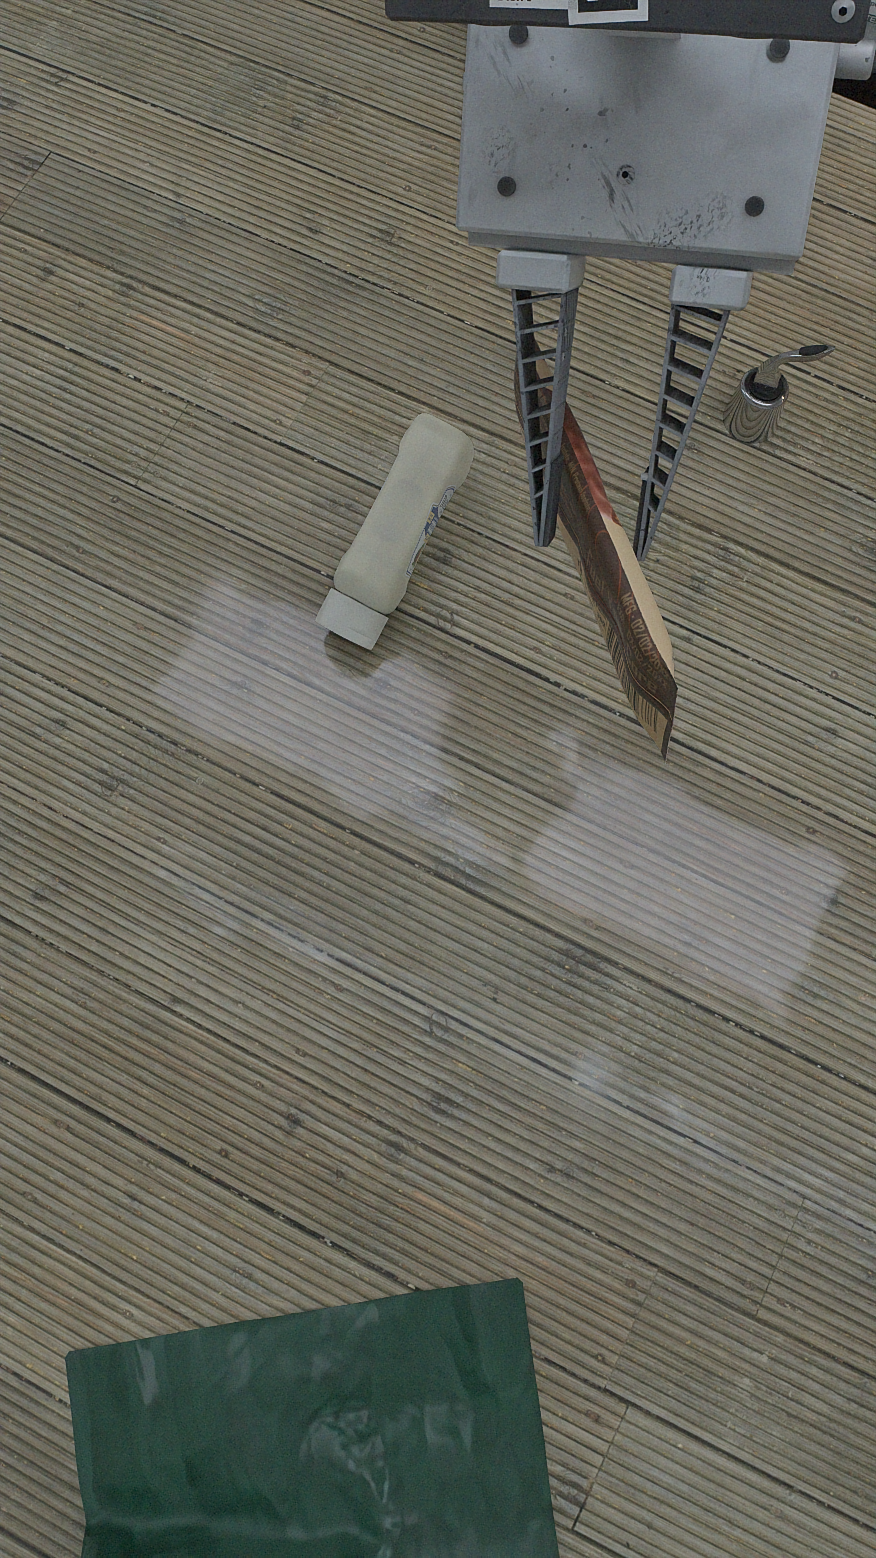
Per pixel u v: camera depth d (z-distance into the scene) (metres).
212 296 0.816
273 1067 0.674
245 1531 0.601
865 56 0.331
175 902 0.700
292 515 0.769
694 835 0.710
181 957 0.691
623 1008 0.682
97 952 0.692
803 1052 0.674
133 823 0.713
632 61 0.337
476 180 0.365
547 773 0.721
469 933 0.694
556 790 0.718
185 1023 0.681
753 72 0.330
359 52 0.877
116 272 0.822
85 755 0.725
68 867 0.706
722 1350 0.631
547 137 0.353
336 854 0.707
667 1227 0.649
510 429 0.786
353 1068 0.673
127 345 0.806
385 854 0.707
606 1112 0.666
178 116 0.861
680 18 0.273
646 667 0.393
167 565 0.760
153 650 0.744
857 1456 0.616
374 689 0.736
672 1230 0.648
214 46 0.879
